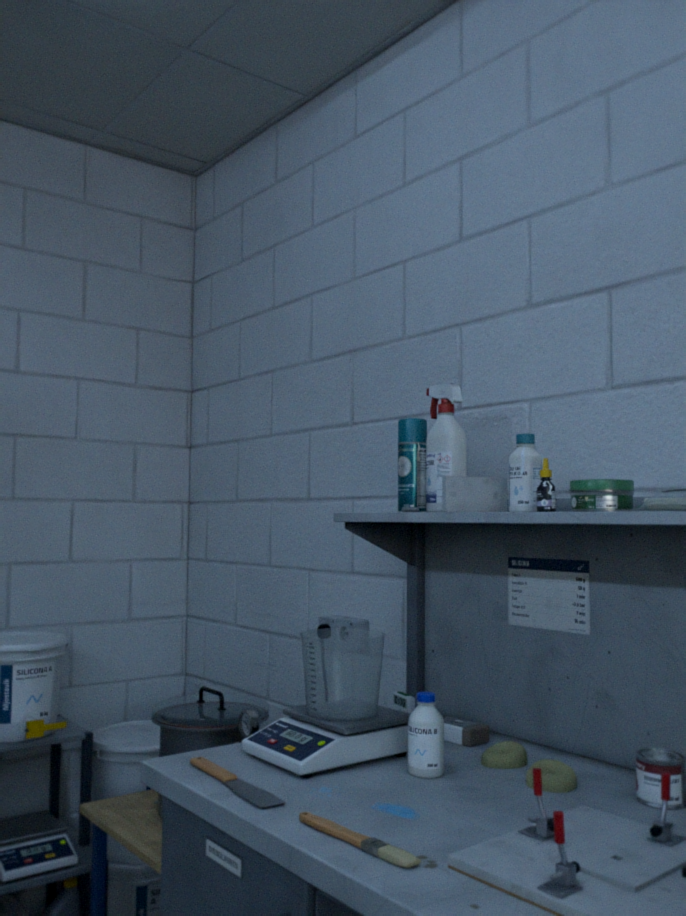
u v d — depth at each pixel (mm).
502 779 1427
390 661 2068
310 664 1547
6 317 2599
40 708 2308
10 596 2562
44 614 2622
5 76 2373
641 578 1493
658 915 903
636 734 1485
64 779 2633
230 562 2711
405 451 1792
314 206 2432
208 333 2906
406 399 2070
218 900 1346
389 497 2107
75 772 2656
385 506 2112
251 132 2703
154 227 2928
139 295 2879
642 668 1482
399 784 1395
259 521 2579
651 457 1530
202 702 2175
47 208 2697
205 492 2862
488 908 950
